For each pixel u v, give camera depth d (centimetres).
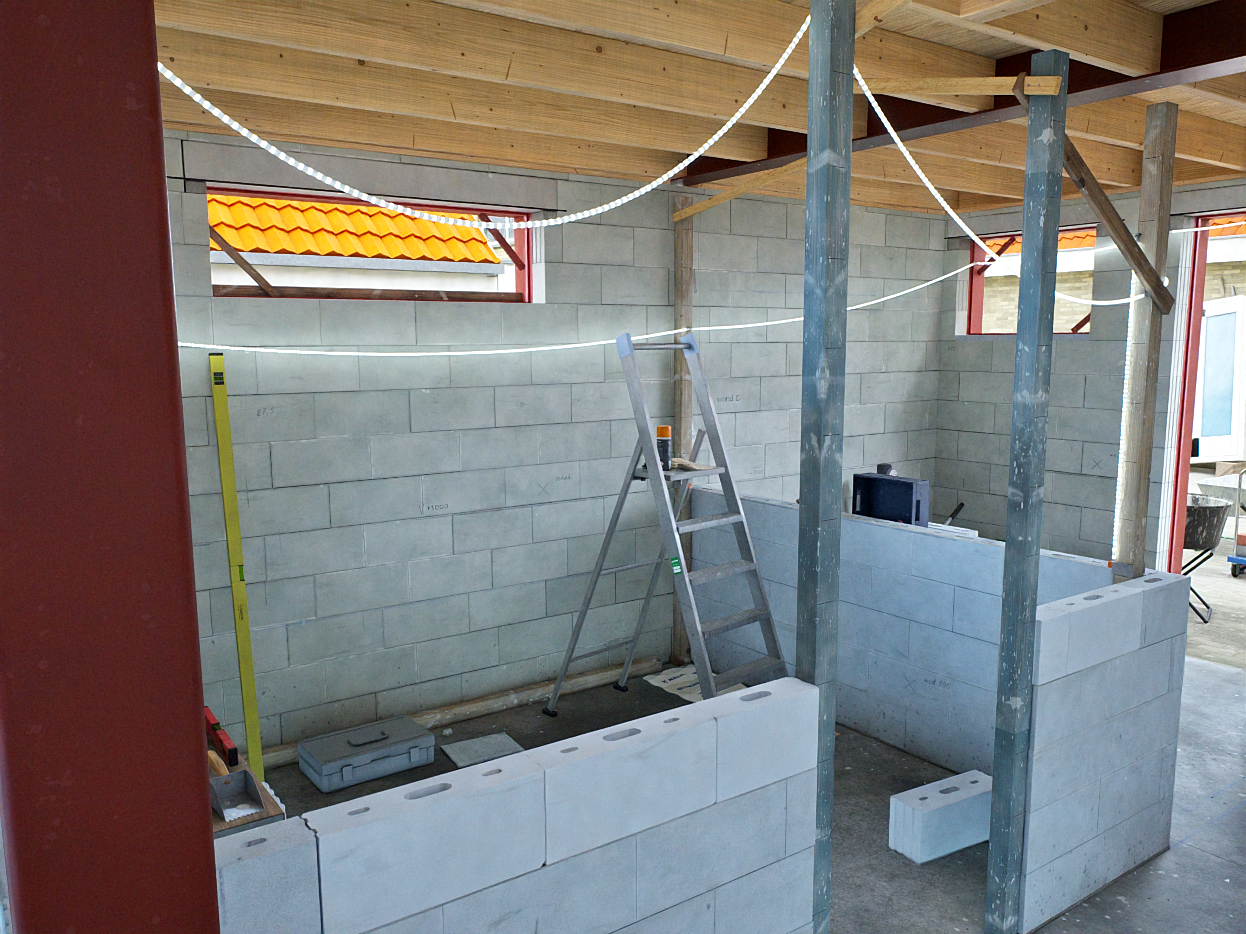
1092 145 517.4
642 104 351.2
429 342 446.0
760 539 497.4
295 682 428.2
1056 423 596.8
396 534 447.7
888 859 343.9
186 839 43.7
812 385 223.6
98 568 40.3
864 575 442.6
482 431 467.1
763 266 559.5
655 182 198.5
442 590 464.7
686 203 513.0
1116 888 325.1
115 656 41.1
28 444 38.3
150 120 39.5
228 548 392.8
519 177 462.9
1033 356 269.6
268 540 414.1
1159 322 324.2
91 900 41.7
